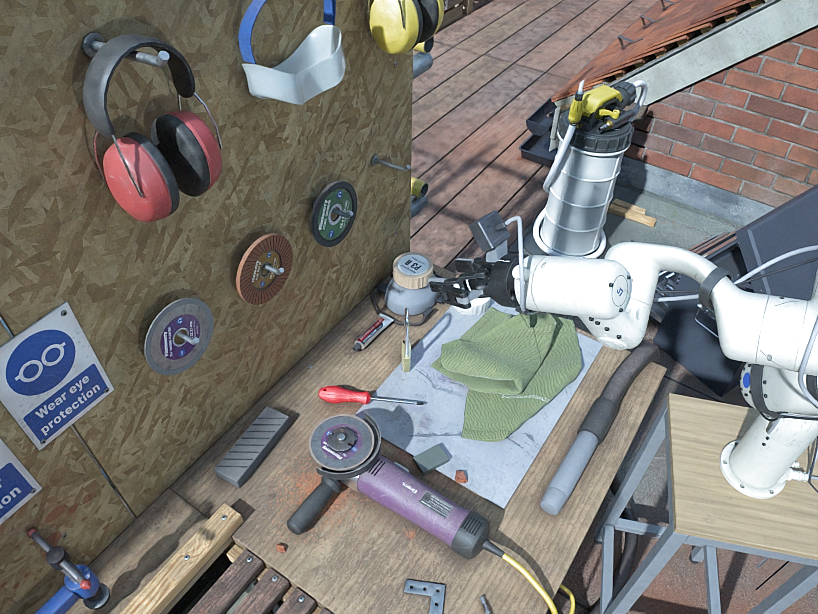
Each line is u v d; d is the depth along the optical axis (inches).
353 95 40.20
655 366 48.33
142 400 35.24
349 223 42.81
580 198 94.86
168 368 33.46
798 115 92.47
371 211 48.43
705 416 49.71
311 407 45.34
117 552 37.46
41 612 30.97
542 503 39.19
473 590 36.21
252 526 38.86
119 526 38.01
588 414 43.34
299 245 42.15
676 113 103.27
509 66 159.13
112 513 36.95
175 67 25.03
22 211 24.53
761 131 97.09
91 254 28.27
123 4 24.46
